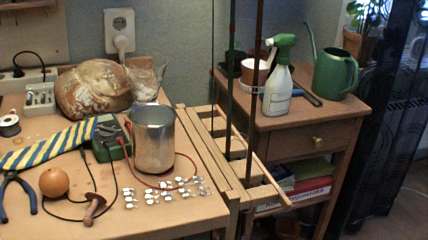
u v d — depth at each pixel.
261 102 0.968
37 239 0.506
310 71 1.176
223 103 1.104
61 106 0.790
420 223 1.577
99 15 0.951
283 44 0.815
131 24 0.958
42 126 0.766
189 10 1.035
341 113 0.947
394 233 1.523
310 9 1.173
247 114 0.916
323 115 0.930
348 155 1.065
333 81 0.974
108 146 0.659
